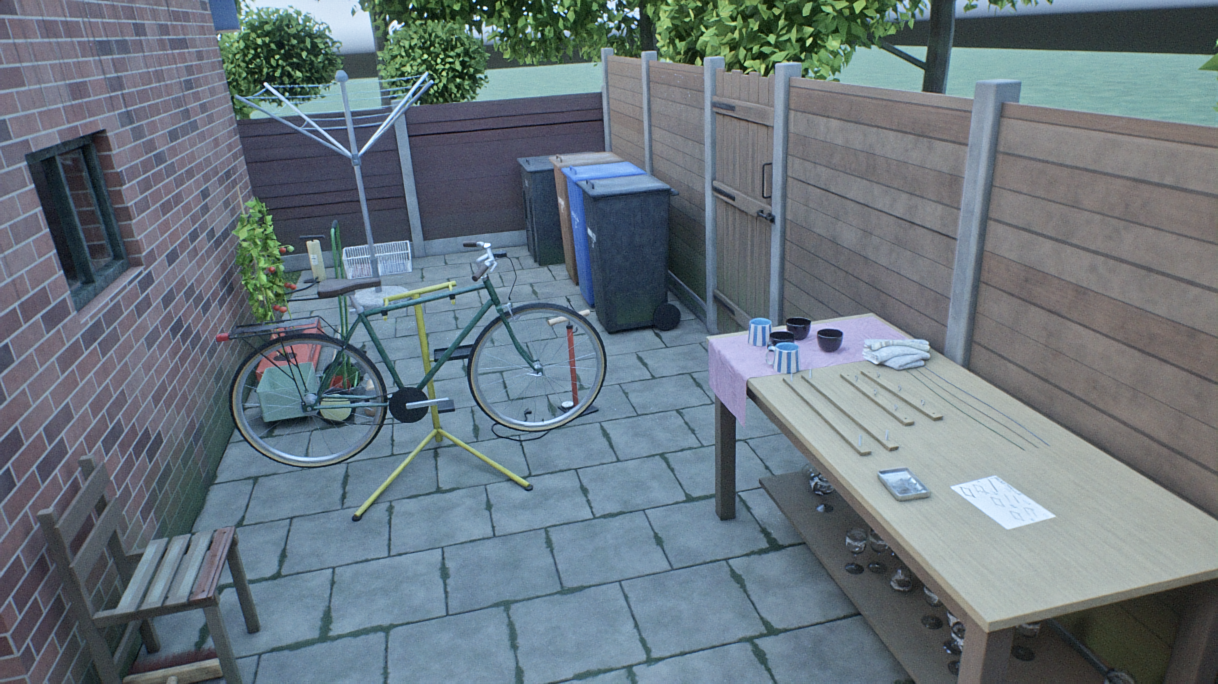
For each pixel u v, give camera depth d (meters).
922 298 3.096
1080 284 2.322
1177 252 2.003
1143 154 2.059
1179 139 1.955
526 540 3.453
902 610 2.666
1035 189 2.441
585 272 6.077
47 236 2.718
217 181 5.037
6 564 2.212
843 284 3.688
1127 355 2.195
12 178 2.542
